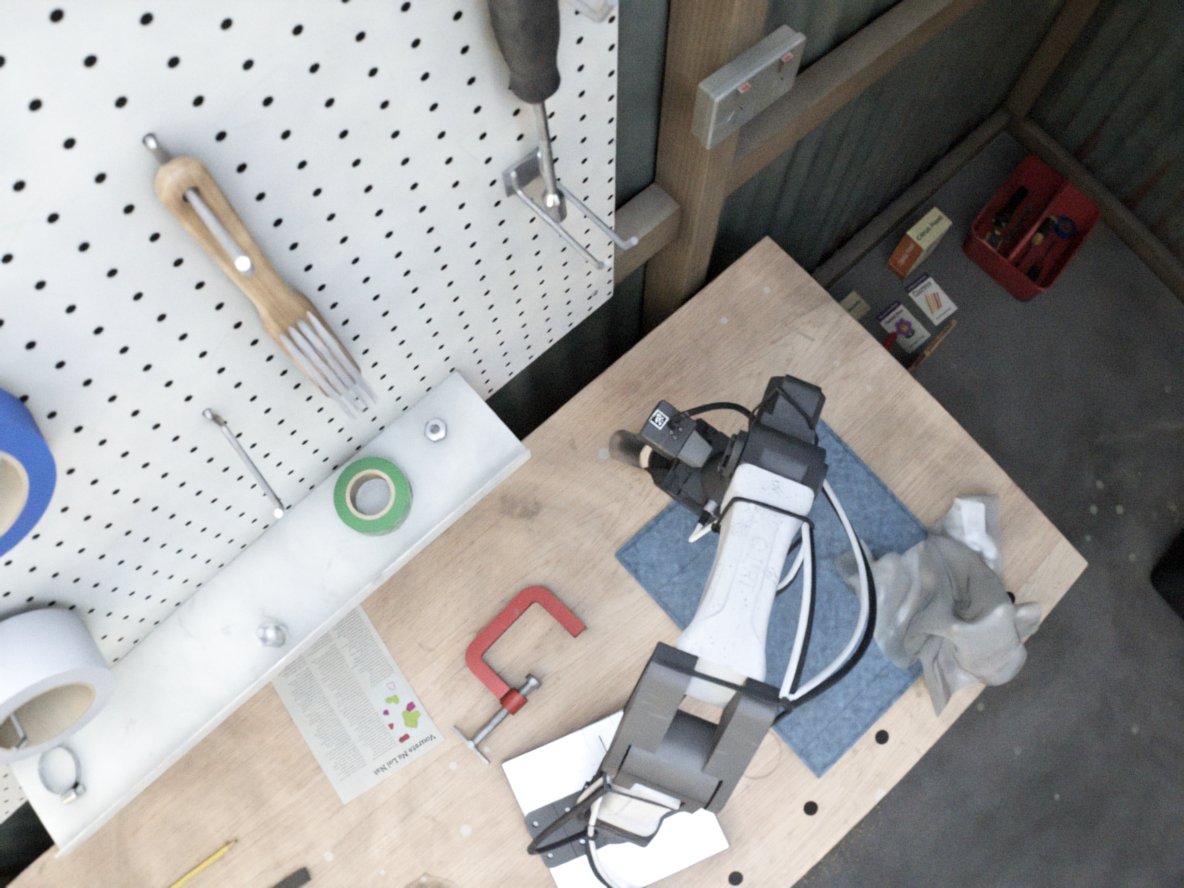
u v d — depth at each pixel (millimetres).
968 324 2052
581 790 837
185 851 916
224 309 431
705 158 823
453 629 997
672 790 570
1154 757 1730
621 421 1069
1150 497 1915
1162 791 1704
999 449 1957
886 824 1715
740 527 630
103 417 417
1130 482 1927
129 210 330
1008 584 1001
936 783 1737
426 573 1016
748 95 702
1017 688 1793
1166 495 1916
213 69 307
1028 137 2169
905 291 2079
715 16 644
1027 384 2005
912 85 1413
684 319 1107
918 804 1725
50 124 267
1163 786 1708
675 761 564
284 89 345
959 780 1737
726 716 561
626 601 1005
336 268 481
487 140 490
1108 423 1973
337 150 402
